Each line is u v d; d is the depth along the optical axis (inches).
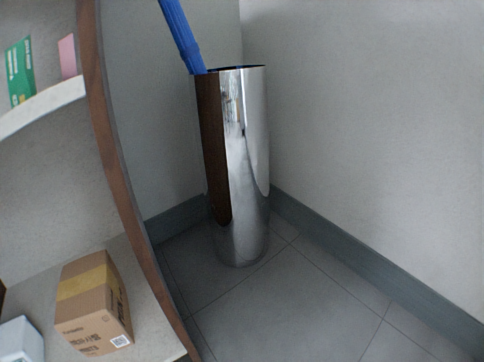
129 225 8.36
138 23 19.57
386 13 11.74
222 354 16.55
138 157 24.77
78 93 5.81
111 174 7.31
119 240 23.80
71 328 9.41
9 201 13.42
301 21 19.39
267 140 21.28
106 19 17.05
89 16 4.96
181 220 31.15
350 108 18.16
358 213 20.45
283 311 19.88
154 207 28.12
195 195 31.92
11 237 13.97
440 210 11.97
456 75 8.30
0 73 9.46
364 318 17.01
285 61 23.32
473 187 8.71
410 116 13.05
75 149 18.62
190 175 30.38
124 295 15.92
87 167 20.10
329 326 17.43
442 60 9.02
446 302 11.11
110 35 18.04
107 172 7.18
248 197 21.31
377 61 14.19
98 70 5.88
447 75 9.03
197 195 31.94
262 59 26.48
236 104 17.41
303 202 27.86
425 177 12.95
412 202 14.53
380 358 12.89
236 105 17.45
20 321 8.25
